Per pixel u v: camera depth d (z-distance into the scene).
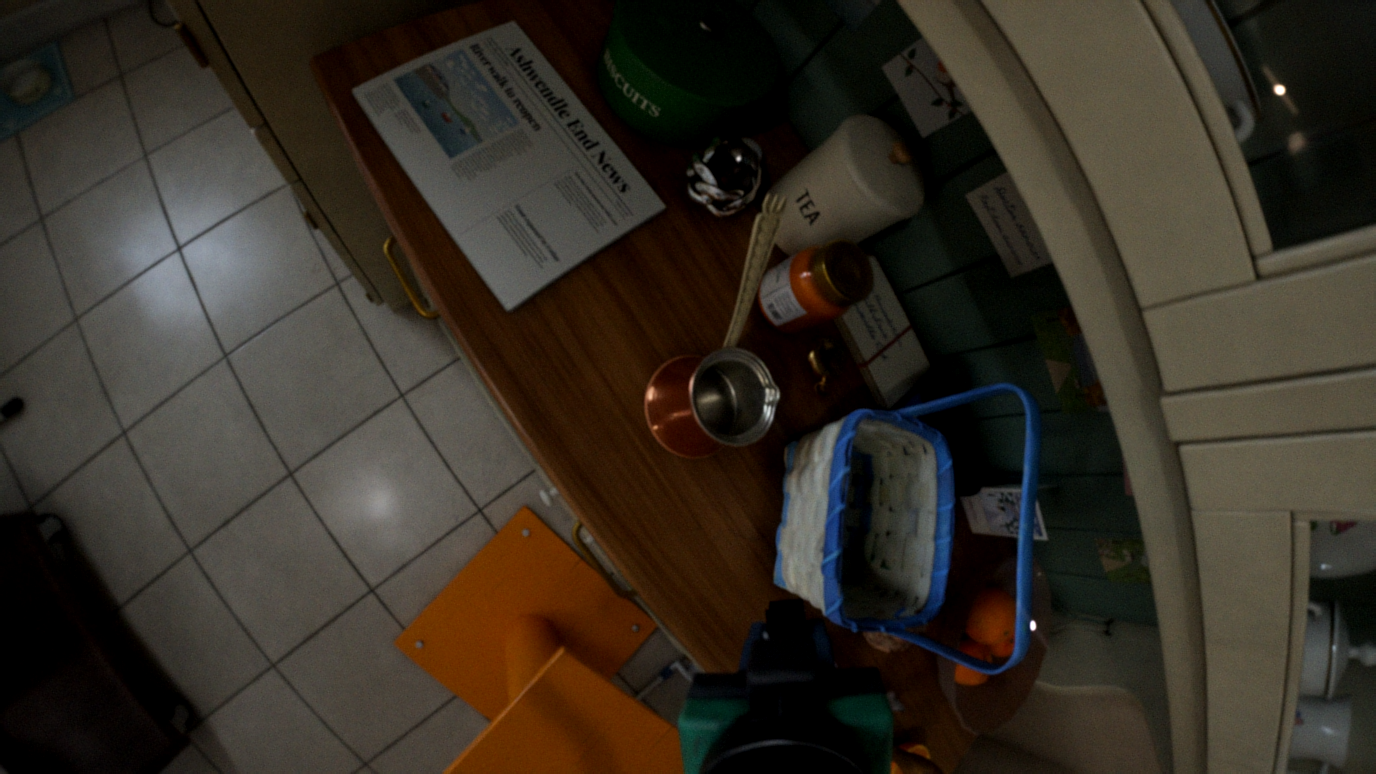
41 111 0.586
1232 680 0.185
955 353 0.549
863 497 0.479
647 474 0.402
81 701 0.486
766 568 0.439
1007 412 0.529
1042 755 0.946
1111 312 0.188
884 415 0.375
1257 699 0.172
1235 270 0.121
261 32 0.265
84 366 0.660
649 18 0.368
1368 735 0.195
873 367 0.513
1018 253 0.413
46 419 0.598
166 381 0.770
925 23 0.177
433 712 0.960
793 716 0.132
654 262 0.430
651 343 0.419
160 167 0.775
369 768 0.854
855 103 0.452
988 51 0.165
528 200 0.379
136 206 0.742
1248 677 0.175
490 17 0.384
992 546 0.602
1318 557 0.156
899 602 0.426
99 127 0.680
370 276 0.822
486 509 1.108
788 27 0.446
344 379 0.990
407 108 0.337
